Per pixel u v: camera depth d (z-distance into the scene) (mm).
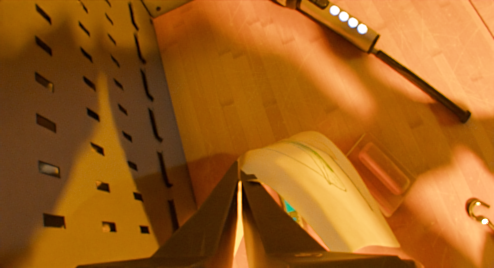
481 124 384
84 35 234
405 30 439
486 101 392
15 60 143
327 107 422
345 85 427
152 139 318
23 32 155
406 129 397
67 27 209
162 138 337
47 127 263
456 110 382
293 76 443
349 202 168
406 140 393
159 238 254
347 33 423
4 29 139
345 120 413
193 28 493
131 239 208
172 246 73
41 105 155
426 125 395
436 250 349
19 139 131
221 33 482
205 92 455
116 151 229
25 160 131
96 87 229
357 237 113
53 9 195
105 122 226
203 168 421
